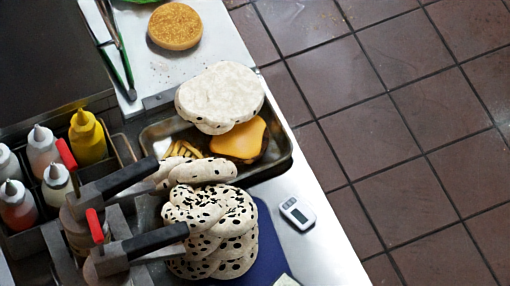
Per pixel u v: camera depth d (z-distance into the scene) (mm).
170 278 2357
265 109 2506
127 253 2063
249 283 2346
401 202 3447
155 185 2190
